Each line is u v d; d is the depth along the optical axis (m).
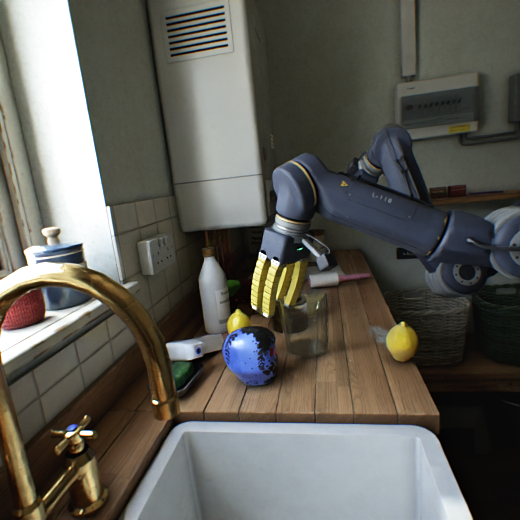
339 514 0.670
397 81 1.776
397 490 0.640
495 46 1.679
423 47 1.728
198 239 1.369
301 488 0.673
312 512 0.679
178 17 1.064
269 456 0.671
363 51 1.773
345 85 1.818
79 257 0.728
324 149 1.898
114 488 0.548
